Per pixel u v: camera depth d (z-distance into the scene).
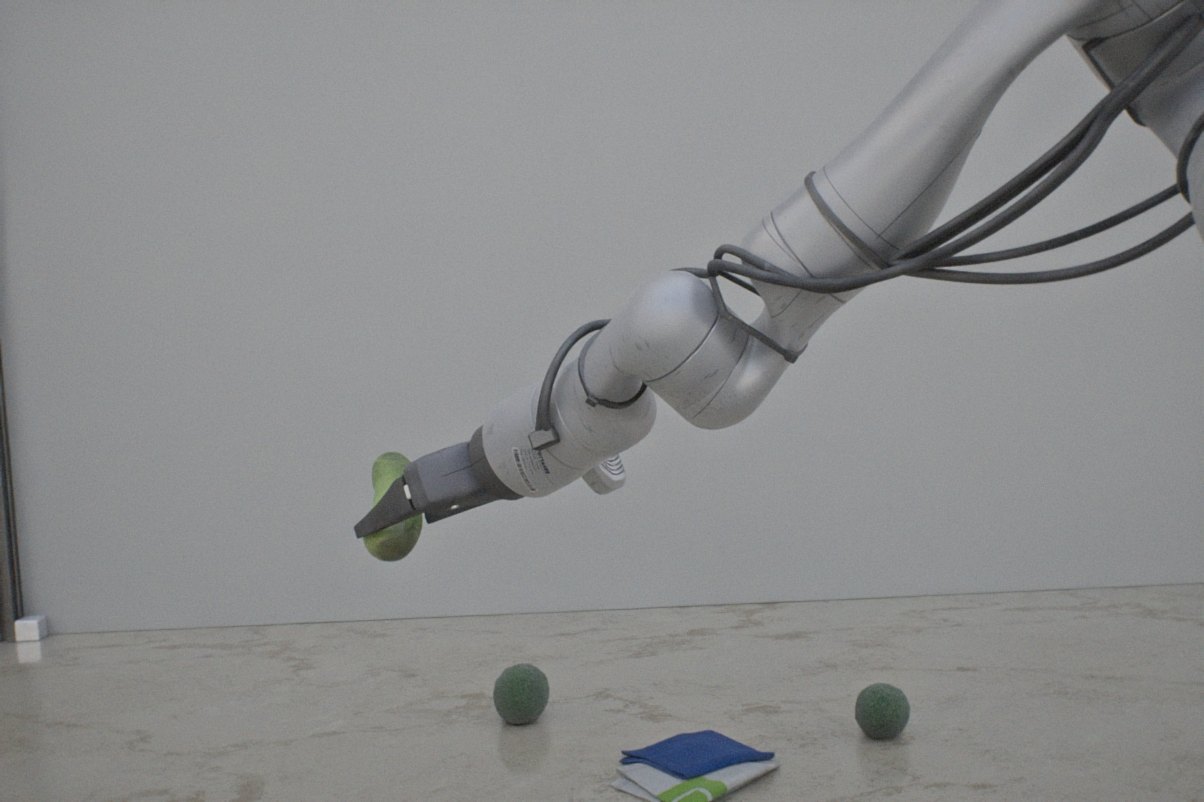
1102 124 0.549
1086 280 1.491
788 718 1.104
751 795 0.937
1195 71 0.556
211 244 1.469
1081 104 1.471
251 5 1.444
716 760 0.972
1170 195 0.557
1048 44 0.557
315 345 1.483
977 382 1.501
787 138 1.469
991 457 1.510
